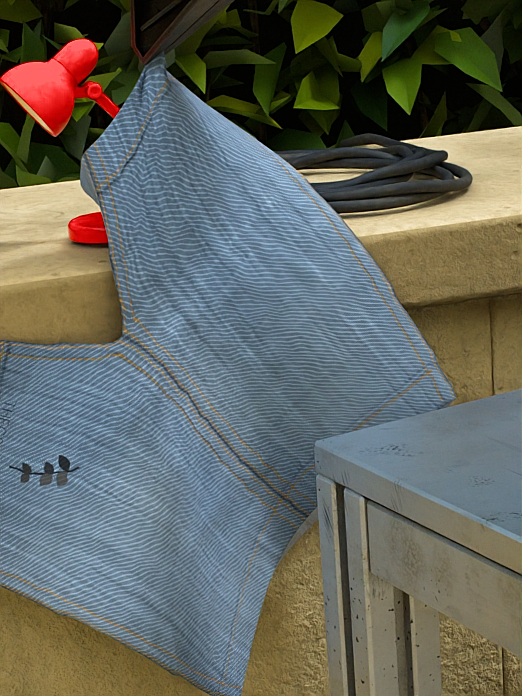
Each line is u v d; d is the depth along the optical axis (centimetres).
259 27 143.1
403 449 78.1
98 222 87.6
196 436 85.0
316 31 131.8
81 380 82.1
